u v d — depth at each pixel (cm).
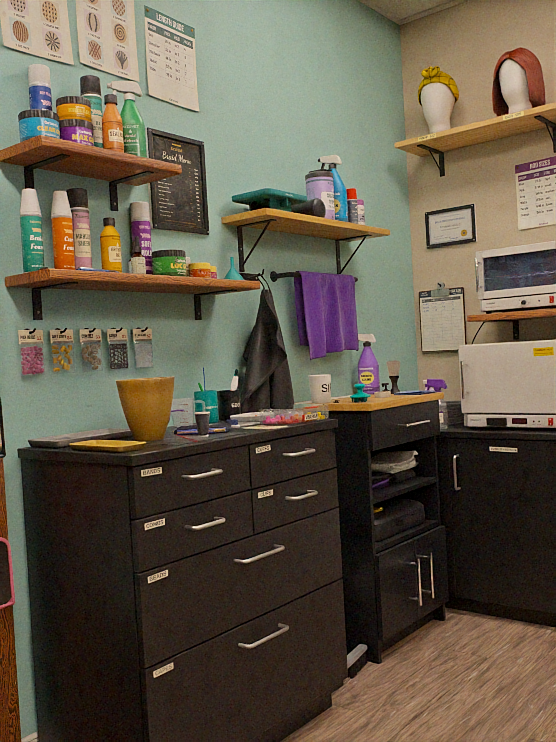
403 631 284.3
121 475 170.3
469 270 343.5
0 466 188.4
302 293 284.3
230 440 191.5
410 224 361.0
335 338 293.1
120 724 175.2
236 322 264.2
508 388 293.1
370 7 338.8
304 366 293.6
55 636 189.7
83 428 213.5
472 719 220.1
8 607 188.9
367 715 226.0
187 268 233.6
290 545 210.2
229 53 265.6
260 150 277.0
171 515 176.4
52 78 209.0
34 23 204.8
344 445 266.5
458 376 349.6
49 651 191.7
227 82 264.3
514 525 288.5
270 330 261.7
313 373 298.0
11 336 197.0
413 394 290.0
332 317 293.2
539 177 321.5
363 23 334.2
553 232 319.1
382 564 262.1
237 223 261.0
